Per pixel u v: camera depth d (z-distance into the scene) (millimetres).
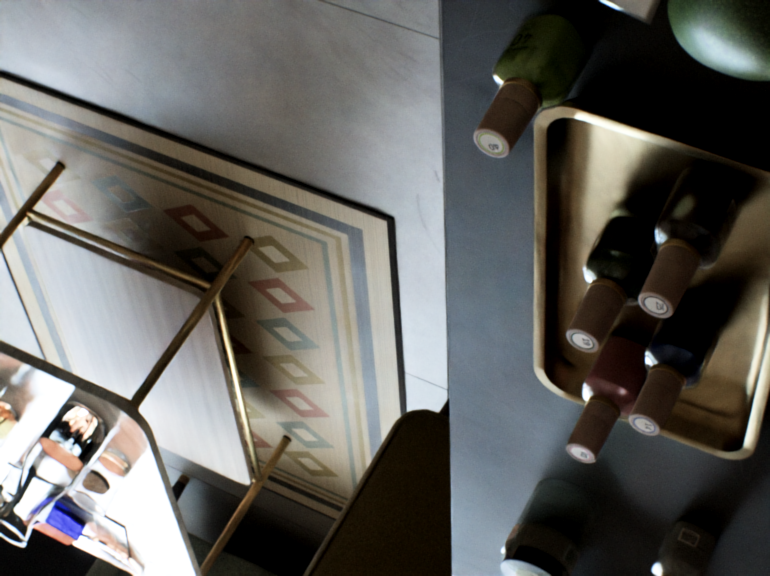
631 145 727
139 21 2383
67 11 2457
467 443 1046
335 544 2426
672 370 775
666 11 654
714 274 771
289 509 3618
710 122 694
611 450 962
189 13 2305
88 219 2970
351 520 2448
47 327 3476
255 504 3699
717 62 575
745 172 678
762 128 680
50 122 2751
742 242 741
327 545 2431
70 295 2926
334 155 2412
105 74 2549
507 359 938
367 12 2107
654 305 687
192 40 2355
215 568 3576
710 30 558
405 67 2161
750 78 577
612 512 1023
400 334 2730
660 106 702
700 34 565
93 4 2407
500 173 800
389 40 2132
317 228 2592
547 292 830
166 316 2791
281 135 2440
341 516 2466
